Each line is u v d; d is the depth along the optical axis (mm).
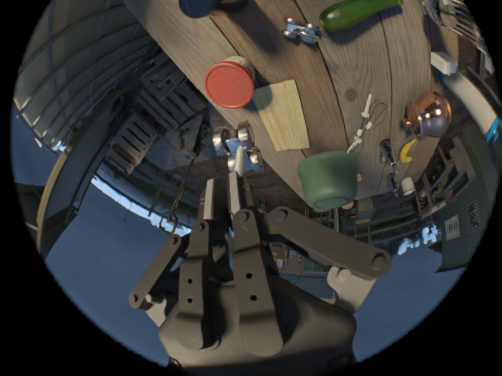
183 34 263
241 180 99
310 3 188
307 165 520
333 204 472
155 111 1447
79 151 635
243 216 66
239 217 66
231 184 92
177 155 2416
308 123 404
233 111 419
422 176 1700
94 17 138
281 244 4156
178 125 1614
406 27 143
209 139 1880
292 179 663
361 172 543
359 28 195
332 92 319
